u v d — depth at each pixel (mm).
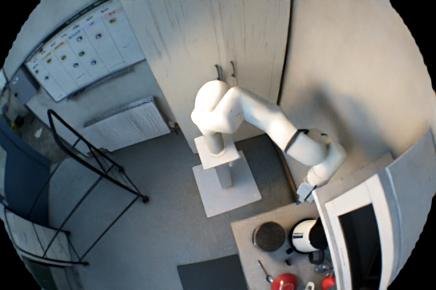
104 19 935
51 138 2559
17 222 925
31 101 1172
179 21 788
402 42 258
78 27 886
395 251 162
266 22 883
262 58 1114
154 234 1752
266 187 1839
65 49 975
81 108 1546
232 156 1175
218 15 802
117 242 1734
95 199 1982
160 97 1769
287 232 831
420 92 261
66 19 771
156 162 2103
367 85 552
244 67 1153
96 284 1486
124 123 1760
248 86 1316
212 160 1180
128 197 1956
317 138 485
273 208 1739
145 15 707
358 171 497
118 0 855
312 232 623
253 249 819
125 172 2094
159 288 1484
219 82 665
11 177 1287
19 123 2943
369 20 375
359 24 442
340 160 485
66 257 1561
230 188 1869
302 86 1104
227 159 1171
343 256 363
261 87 1354
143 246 1702
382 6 247
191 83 1171
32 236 1114
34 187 1782
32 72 939
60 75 1138
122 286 1492
